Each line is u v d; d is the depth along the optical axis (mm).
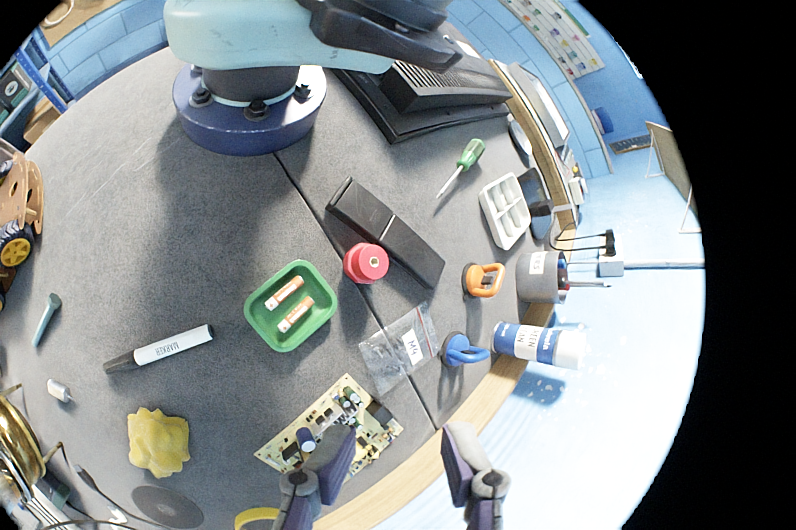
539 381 255
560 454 132
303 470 58
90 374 162
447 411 301
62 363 148
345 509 249
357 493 259
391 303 263
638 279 150
